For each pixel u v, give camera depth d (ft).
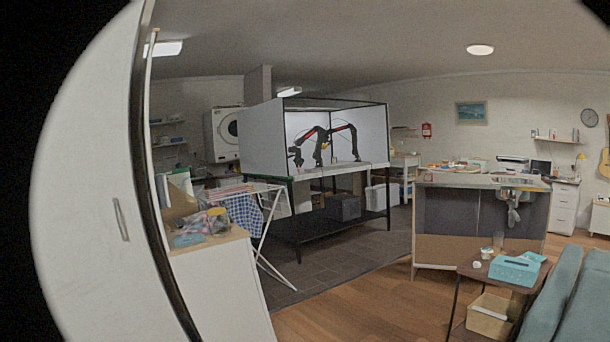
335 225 10.183
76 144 1.728
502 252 4.662
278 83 14.188
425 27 6.683
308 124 11.622
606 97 7.585
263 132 8.177
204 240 3.261
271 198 11.653
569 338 2.358
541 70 9.383
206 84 10.365
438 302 6.204
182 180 4.493
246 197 5.905
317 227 10.036
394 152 17.092
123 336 2.266
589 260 2.276
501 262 3.785
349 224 10.232
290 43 7.834
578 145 9.357
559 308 2.655
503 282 3.671
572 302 2.354
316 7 5.230
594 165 9.002
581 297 2.249
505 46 7.479
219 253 3.372
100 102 1.805
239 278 3.615
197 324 3.235
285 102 21.454
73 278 1.838
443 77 13.277
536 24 5.025
